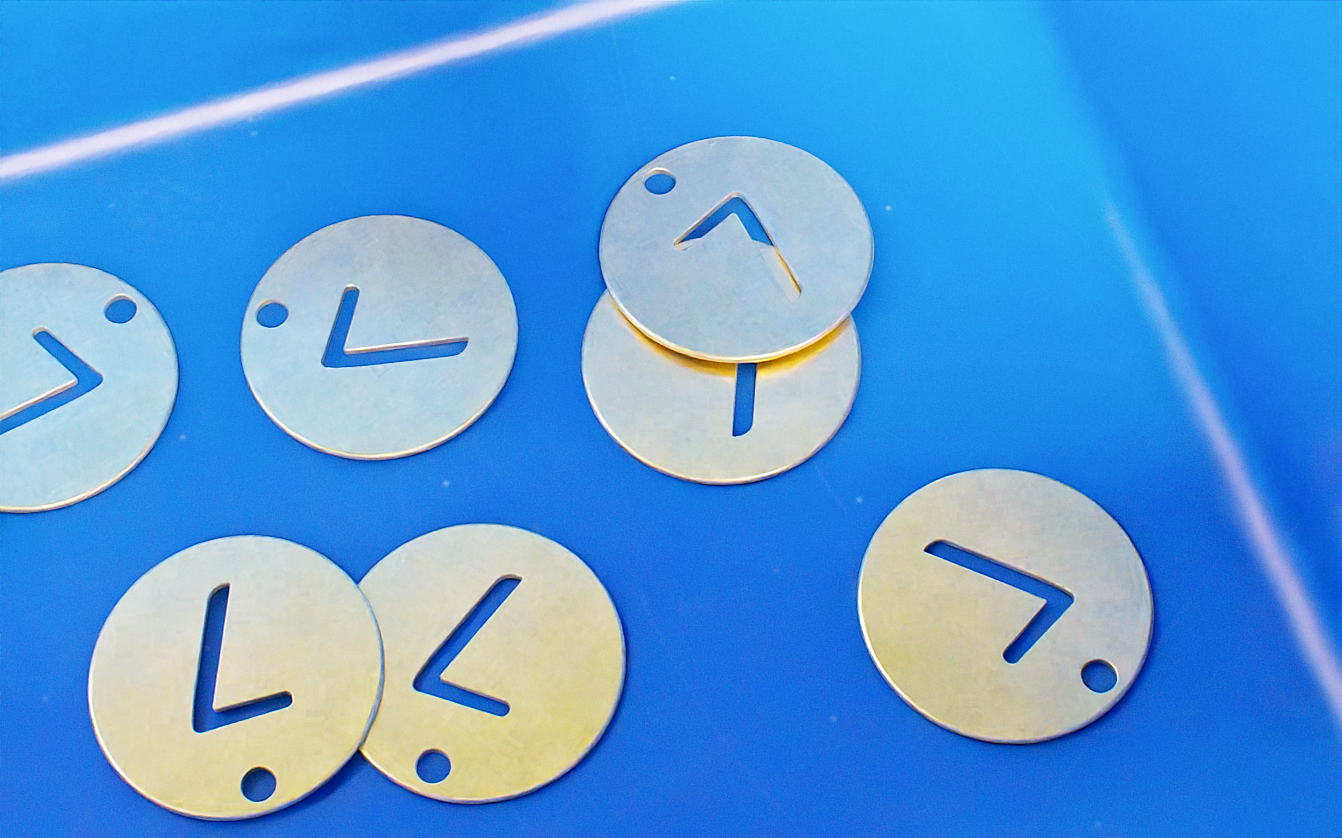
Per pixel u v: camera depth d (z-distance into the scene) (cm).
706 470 37.8
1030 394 38.5
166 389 38.7
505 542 37.3
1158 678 36.3
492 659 36.5
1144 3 38.2
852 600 36.9
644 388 38.5
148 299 39.5
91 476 38.0
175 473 38.1
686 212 39.9
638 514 37.7
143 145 40.9
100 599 37.2
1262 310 36.6
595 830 35.4
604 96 41.3
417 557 37.3
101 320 39.3
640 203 40.0
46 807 35.7
